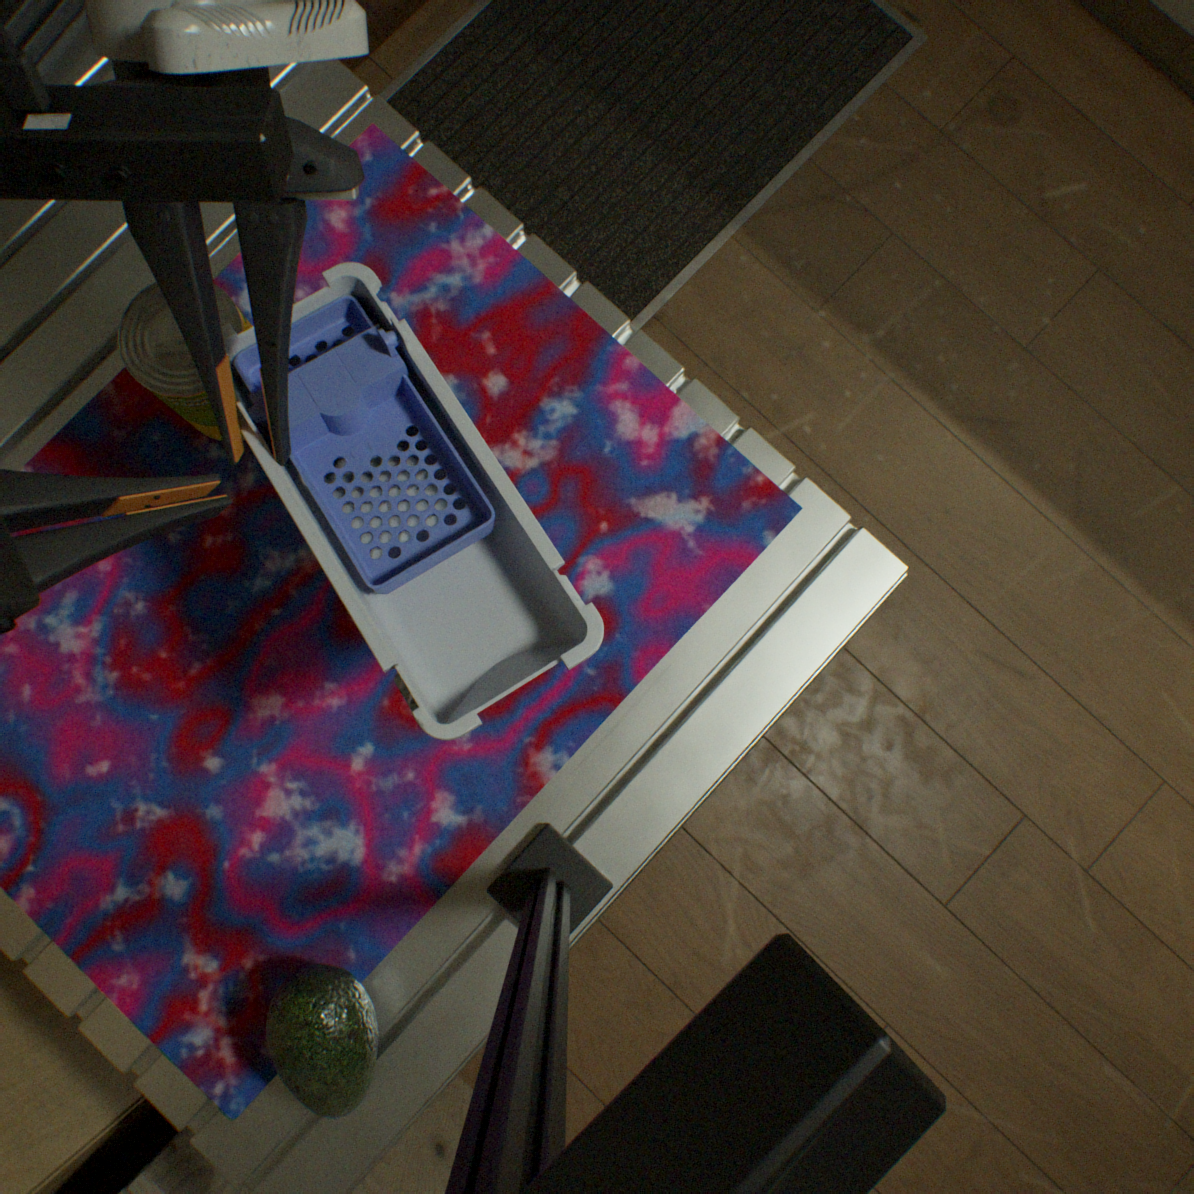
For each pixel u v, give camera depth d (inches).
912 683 64.07
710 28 69.24
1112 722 63.85
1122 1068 61.31
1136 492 65.66
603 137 68.30
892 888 62.53
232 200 14.10
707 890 62.44
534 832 27.33
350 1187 26.24
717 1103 5.92
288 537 28.14
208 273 19.52
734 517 28.29
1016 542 65.21
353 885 27.01
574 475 28.41
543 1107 10.66
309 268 29.10
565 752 27.48
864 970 61.92
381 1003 26.76
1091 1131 60.86
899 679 64.10
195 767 27.36
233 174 13.77
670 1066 6.22
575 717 27.59
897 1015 61.61
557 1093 11.20
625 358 28.83
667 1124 6.00
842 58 69.14
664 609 27.97
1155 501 65.59
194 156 13.54
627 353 28.85
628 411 28.64
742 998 6.25
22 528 16.41
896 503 65.47
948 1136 60.77
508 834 27.32
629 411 28.64
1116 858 62.83
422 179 29.45
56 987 26.75
